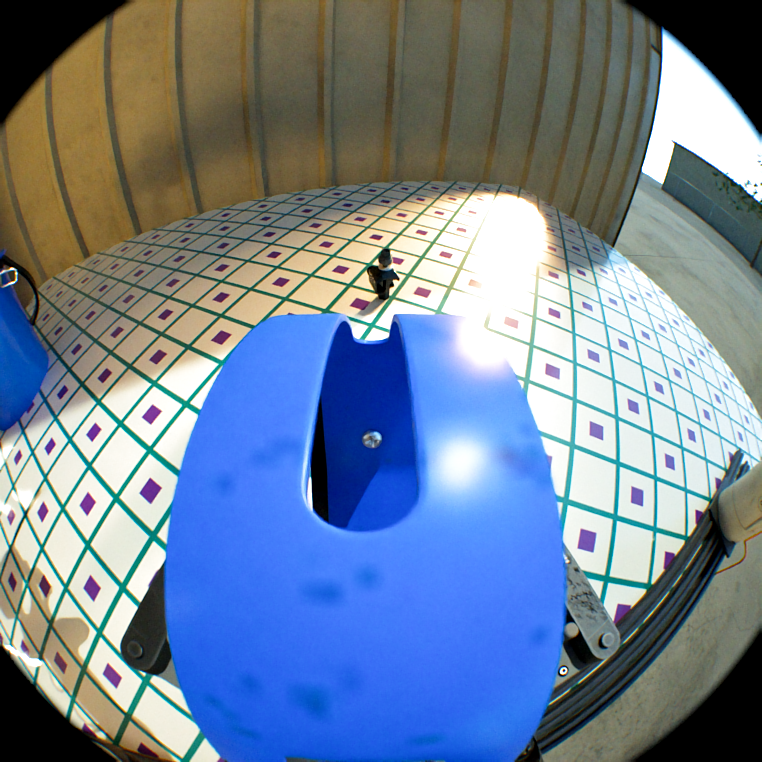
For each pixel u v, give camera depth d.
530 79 1.009
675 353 0.488
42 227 0.718
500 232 0.728
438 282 0.553
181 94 0.683
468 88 1.038
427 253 0.621
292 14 0.565
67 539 0.230
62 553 0.216
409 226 0.704
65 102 0.372
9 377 0.281
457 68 0.920
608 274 0.661
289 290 0.524
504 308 0.517
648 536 0.267
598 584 0.242
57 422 0.330
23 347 0.315
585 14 0.515
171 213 1.070
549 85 1.019
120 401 0.366
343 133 1.104
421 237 0.668
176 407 0.367
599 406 0.393
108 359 0.416
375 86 0.956
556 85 1.038
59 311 0.513
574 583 0.069
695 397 0.412
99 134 0.614
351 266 0.576
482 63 0.922
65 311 0.511
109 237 0.982
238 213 0.768
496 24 0.716
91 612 0.183
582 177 1.622
